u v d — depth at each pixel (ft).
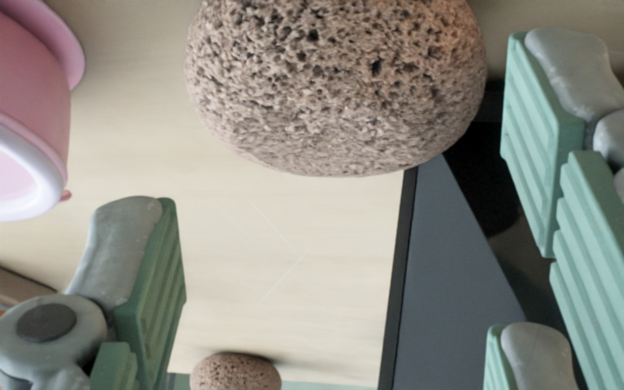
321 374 2.961
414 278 0.938
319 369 2.883
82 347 0.424
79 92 1.232
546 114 0.414
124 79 1.175
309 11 0.756
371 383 2.981
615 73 0.988
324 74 0.771
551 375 0.530
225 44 0.787
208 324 2.497
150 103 1.231
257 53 0.775
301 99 0.790
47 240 1.942
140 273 0.471
